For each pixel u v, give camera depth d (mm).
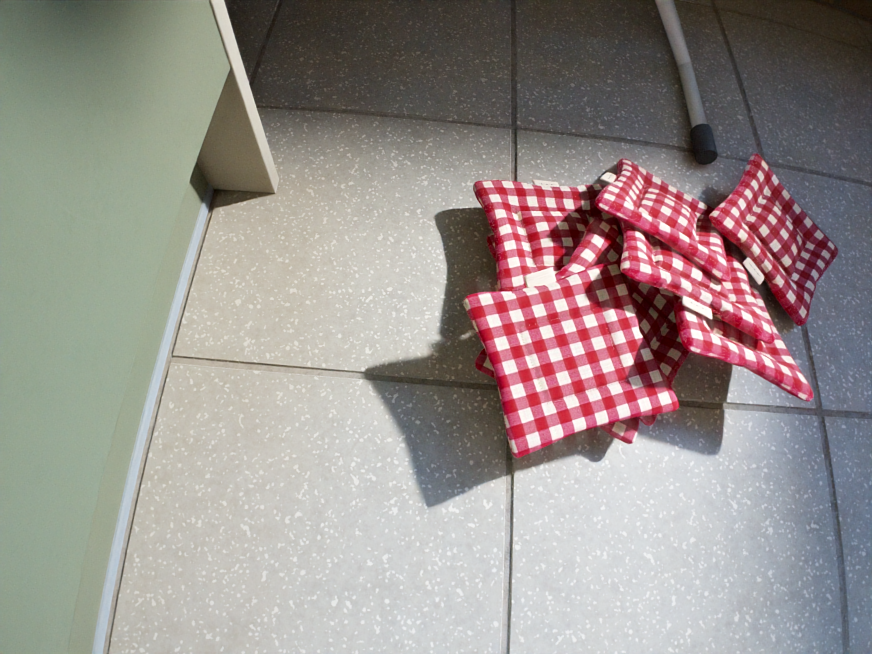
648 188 486
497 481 405
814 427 438
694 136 538
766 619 376
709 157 530
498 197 462
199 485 391
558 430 366
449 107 548
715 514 405
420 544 385
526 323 384
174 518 380
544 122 549
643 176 505
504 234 443
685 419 434
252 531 381
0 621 169
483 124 545
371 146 522
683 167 539
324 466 402
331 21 593
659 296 434
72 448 217
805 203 535
